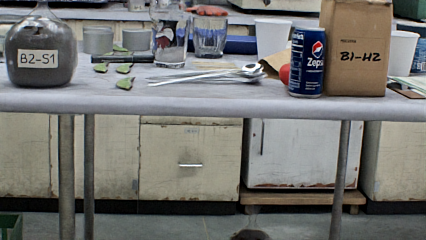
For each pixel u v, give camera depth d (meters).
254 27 3.497
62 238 1.215
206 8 2.888
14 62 1.146
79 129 2.878
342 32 1.197
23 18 1.523
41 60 1.138
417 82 1.408
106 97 1.134
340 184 1.954
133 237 2.802
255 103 1.162
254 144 3.069
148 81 1.275
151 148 2.933
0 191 2.901
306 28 1.166
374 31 1.209
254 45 1.681
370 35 1.208
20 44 1.136
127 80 1.229
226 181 3.006
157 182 2.972
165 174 2.967
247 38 1.790
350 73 1.218
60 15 2.738
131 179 2.955
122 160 2.931
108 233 2.827
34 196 2.923
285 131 3.072
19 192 2.912
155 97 1.146
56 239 2.730
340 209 1.974
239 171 3.002
